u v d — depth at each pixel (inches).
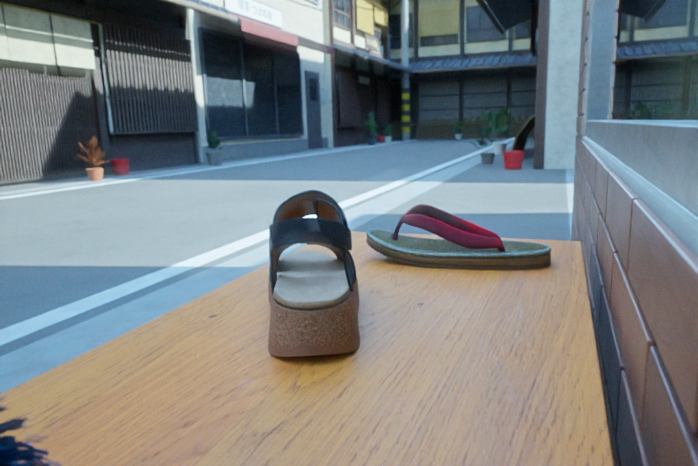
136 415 13.86
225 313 21.35
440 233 27.23
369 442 12.37
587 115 59.29
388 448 12.11
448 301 21.97
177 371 16.32
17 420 8.30
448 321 19.75
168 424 13.38
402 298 22.52
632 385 14.44
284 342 16.66
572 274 25.25
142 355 17.57
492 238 26.45
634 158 19.72
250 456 11.97
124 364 16.93
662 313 10.86
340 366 16.32
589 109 59.10
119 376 16.11
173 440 12.69
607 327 21.80
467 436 12.48
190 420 13.54
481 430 12.71
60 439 12.87
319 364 16.51
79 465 11.84
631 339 14.99
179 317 21.05
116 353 17.79
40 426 13.47
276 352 16.95
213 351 17.72
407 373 15.73
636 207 15.14
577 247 30.53
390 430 12.83
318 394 14.66
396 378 15.44
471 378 15.30
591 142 45.28
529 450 11.88
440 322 19.68
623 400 16.09
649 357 12.10
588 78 60.06
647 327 13.23
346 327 16.94
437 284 24.33
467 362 16.33
